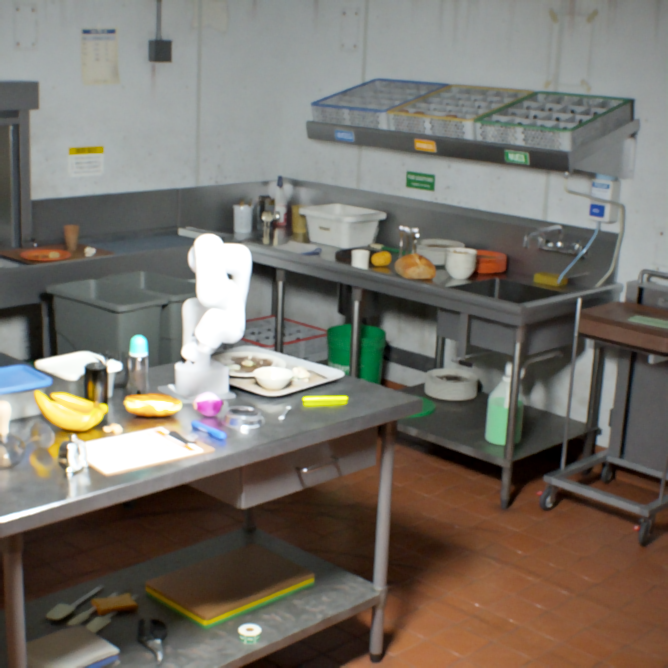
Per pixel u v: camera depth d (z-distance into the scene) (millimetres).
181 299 4757
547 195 5406
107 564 4270
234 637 3294
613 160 4980
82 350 4746
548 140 4731
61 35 5447
